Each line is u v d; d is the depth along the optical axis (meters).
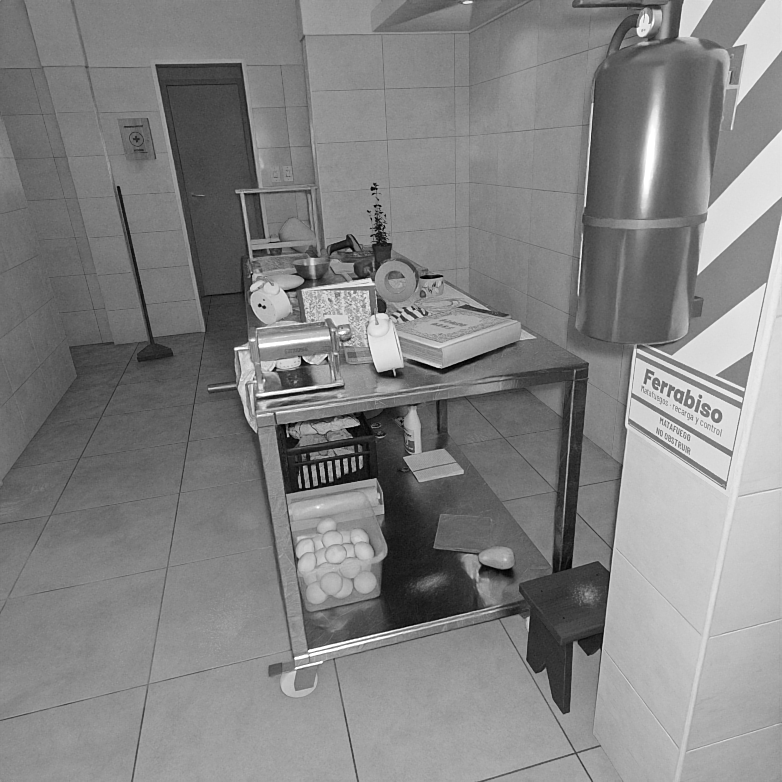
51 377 3.590
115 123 4.271
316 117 3.500
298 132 4.594
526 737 1.449
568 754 1.406
